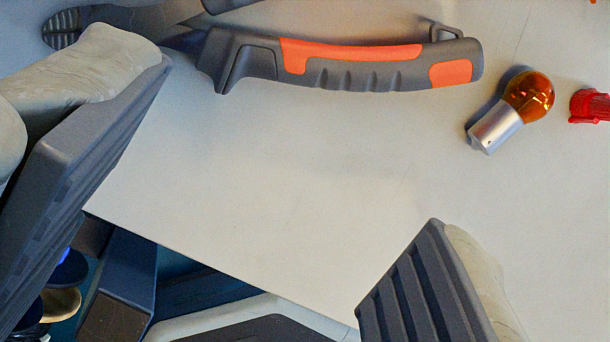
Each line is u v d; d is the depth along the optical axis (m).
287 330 0.909
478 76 0.229
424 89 0.240
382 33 0.261
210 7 0.259
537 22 0.243
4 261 0.058
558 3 0.239
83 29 0.280
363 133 0.268
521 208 0.253
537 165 0.249
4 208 0.057
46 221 0.056
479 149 0.247
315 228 0.277
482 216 0.258
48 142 0.054
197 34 0.267
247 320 0.921
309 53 0.247
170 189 0.290
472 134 0.246
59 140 0.055
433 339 0.066
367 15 0.262
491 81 0.251
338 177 0.272
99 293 0.268
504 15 0.247
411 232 0.267
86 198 0.080
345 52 0.244
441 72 0.232
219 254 0.288
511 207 0.254
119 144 0.079
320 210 0.275
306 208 0.277
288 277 0.282
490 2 0.248
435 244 0.079
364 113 0.267
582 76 0.240
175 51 0.282
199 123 0.284
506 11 0.246
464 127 0.256
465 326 0.061
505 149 0.253
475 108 0.254
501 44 0.248
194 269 1.189
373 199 0.269
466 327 0.061
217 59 0.259
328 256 0.277
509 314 0.062
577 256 0.248
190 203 0.288
